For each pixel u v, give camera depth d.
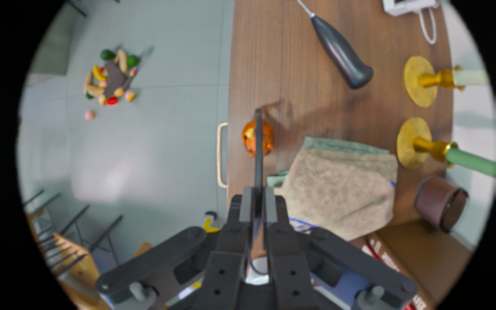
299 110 0.292
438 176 0.293
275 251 0.081
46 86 1.037
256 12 0.266
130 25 0.994
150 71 1.055
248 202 0.117
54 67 0.882
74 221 0.997
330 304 0.055
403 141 0.291
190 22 1.007
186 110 1.098
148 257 0.071
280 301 0.053
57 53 0.874
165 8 0.984
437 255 0.211
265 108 0.291
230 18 1.007
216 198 1.187
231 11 0.999
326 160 0.262
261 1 0.262
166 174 1.162
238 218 0.109
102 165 1.154
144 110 1.095
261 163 0.130
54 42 0.806
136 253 1.105
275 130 0.297
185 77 1.066
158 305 0.059
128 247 1.270
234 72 0.282
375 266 0.067
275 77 0.284
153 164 1.151
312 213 0.266
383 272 0.063
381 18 0.262
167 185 1.174
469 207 0.231
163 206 1.199
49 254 1.373
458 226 0.251
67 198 1.208
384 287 0.056
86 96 0.996
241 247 0.083
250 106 0.291
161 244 0.080
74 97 1.067
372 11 0.261
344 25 0.268
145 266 0.066
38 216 1.144
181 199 1.189
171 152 1.139
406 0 0.202
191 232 0.088
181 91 1.079
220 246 0.083
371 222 0.248
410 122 0.287
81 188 1.188
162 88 1.074
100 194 1.193
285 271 0.065
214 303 0.051
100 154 1.140
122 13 0.973
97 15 0.961
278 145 0.301
